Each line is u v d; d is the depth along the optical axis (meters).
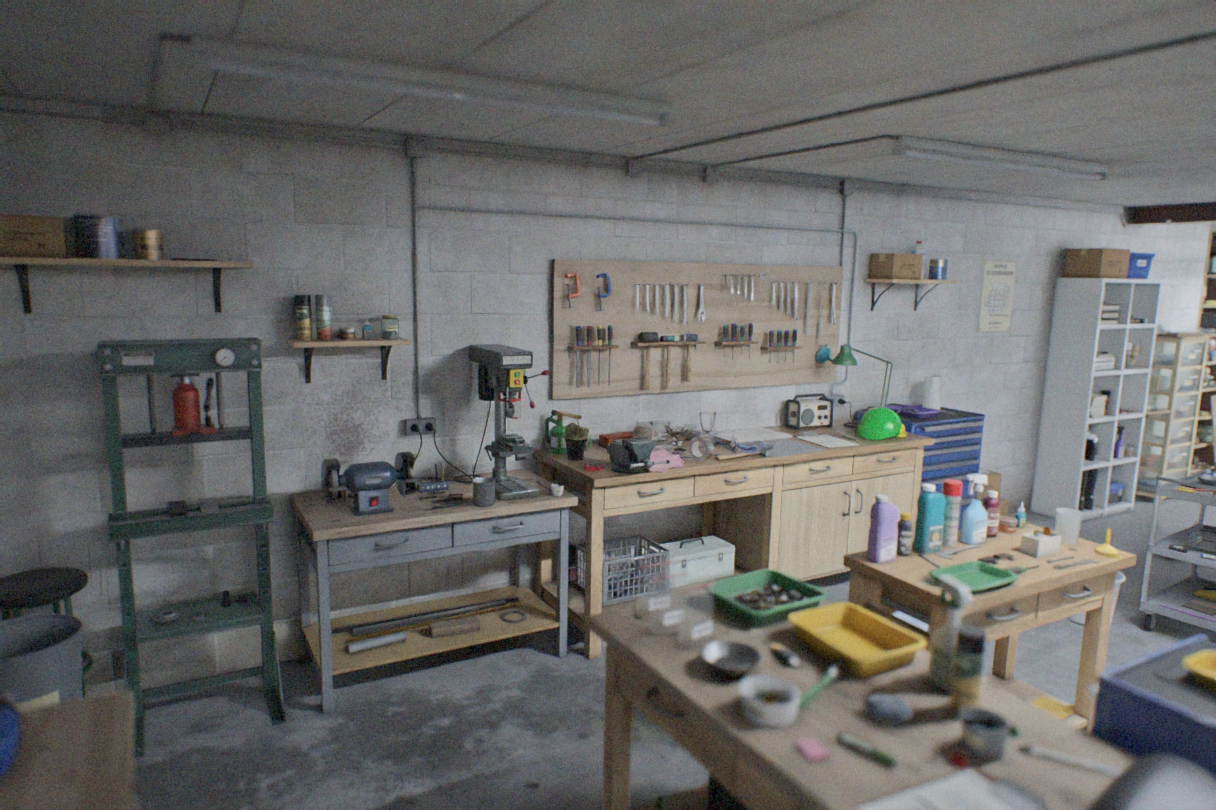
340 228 3.613
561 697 3.509
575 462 3.958
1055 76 2.407
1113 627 4.333
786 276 4.847
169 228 3.291
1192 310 7.229
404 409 3.879
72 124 3.084
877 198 5.166
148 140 3.210
